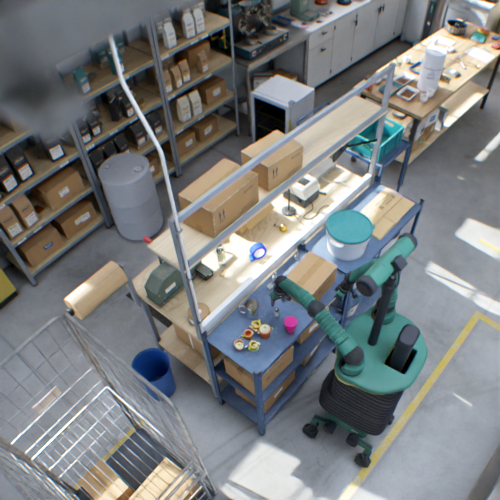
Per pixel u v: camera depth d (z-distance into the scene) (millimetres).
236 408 3617
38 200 4076
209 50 4504
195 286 3208
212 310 3118
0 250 4205
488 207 4985
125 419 3704
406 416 3790
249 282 3096
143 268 4423
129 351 3994
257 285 3194
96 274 2791
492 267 4569
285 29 4832
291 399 3831
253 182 2493
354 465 3590
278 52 4880
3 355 3942
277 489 3488
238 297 3073
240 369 3090
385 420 3082
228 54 4724
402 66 4677
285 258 3297
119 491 3087
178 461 3364
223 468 3549
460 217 4885
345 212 3223
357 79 6134
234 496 3453
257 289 3146
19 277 4351
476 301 4359
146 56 3870
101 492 3078
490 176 5244
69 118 290
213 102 4850
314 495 3475
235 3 4518
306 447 3647
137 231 4447
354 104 3169
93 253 4504
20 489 1763
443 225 4814
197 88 4712
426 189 5073
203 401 3800
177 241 2214
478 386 3937
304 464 3584
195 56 4416
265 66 5676
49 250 4254
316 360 3831
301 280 2989
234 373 3193
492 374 3995
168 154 5011
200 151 5076
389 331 2690
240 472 3539
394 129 3895
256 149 2611
